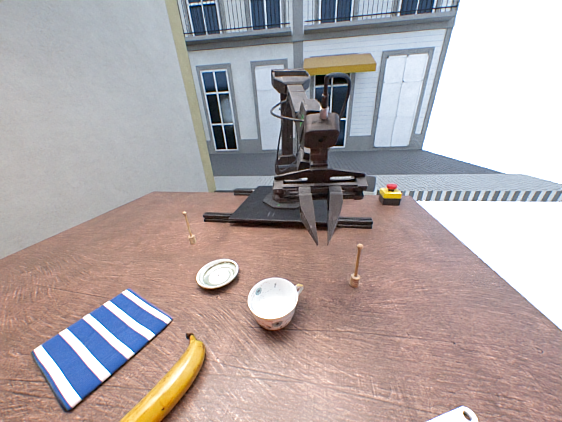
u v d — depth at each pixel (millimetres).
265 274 485
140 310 395
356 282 431
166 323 368
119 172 1765
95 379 288
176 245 616
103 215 847
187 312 397
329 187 310
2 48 1089
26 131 1185
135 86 1912
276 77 518
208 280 462
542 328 340
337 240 606
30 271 531
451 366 295
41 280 497
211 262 499
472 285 430
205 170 3205
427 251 541
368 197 914
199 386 285
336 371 295
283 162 738
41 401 276
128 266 534
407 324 356
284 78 514
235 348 330
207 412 259
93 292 454
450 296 406
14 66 1133
